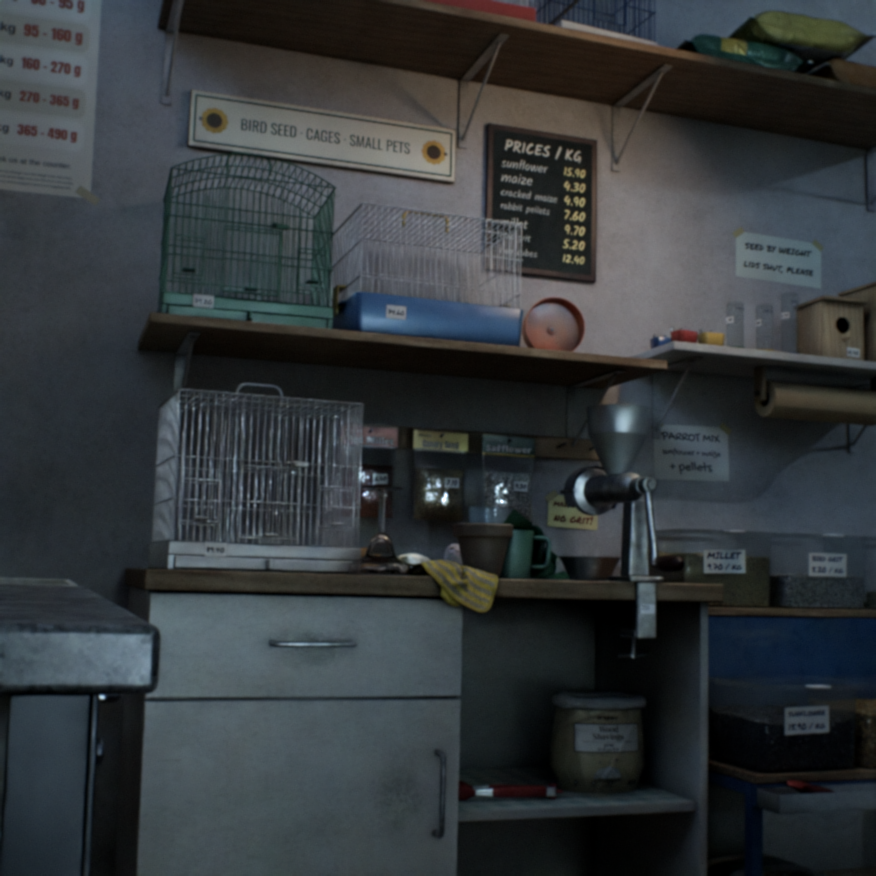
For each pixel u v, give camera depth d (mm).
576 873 2618
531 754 2613
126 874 2026
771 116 2910
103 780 2336
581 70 2681
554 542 2706
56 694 421
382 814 2005
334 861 1971
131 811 1999
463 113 2739
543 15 2842
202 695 1929
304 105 2620
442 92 2733
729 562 2541
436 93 2728
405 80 2706
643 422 2296
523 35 2515
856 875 2785
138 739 1947
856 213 3085
